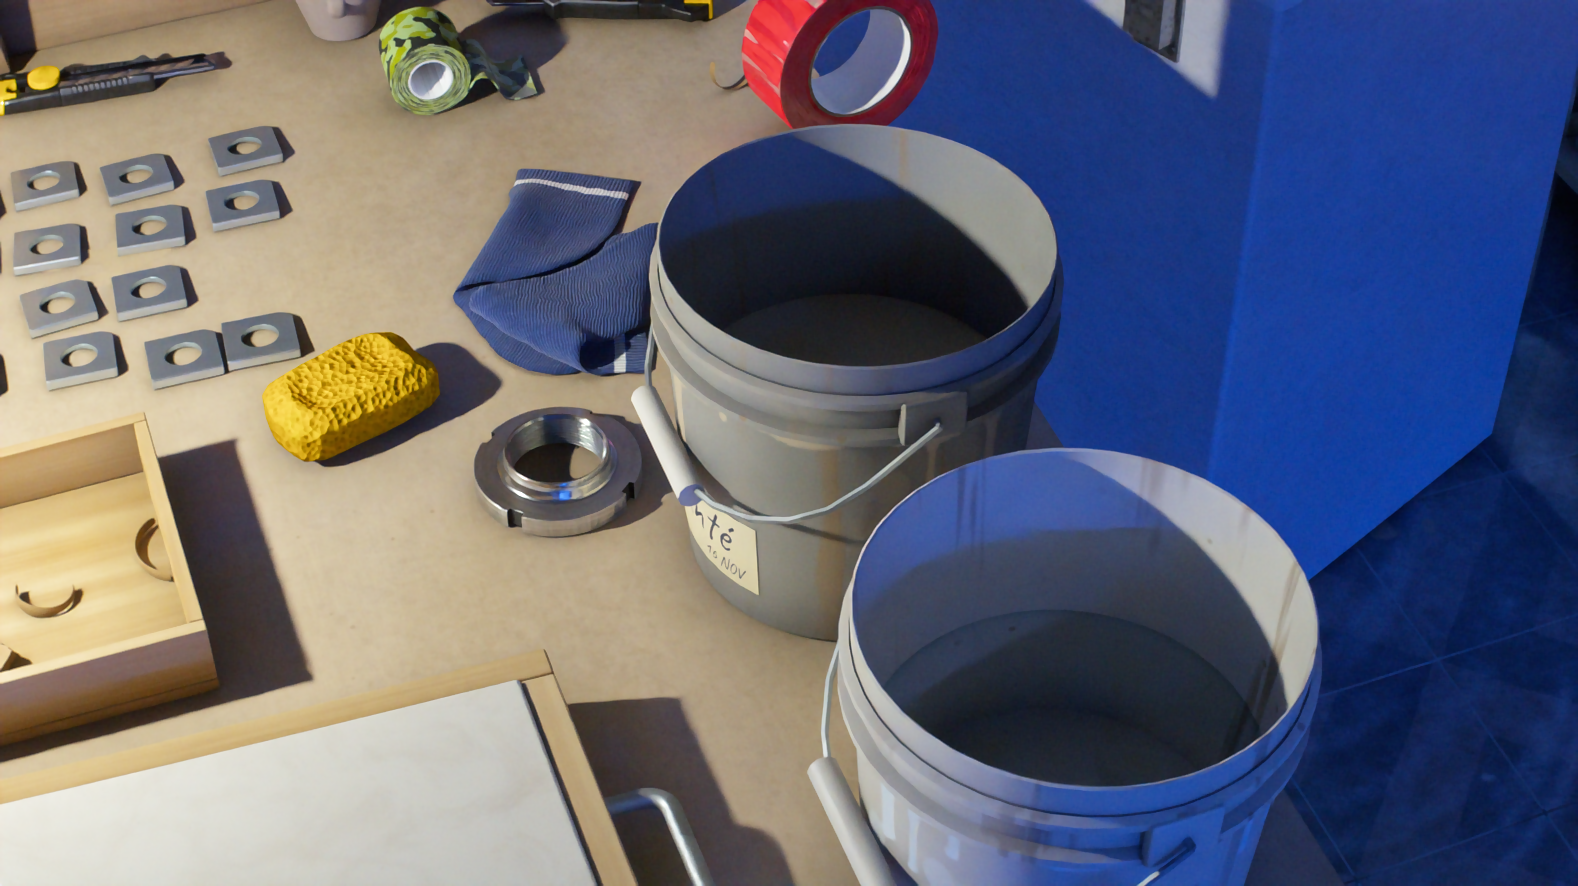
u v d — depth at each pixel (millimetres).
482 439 1387
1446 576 2511
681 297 1170
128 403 1407
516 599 1292
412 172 1581
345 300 1481
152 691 1222
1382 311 2293
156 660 1210
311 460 1357
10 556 1298
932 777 971
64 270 1503
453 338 1454
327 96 1648
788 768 1207
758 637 1274
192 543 1320
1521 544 2548
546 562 1313
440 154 1596
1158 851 962
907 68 1596
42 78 1627
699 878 1118
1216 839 972
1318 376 2262
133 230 1534
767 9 1549
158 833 1110
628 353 1437
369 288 1489
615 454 1358
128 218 1535
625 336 1445
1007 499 1103
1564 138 2703
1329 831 2255
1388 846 2240
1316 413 2300
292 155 1596
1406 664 2417
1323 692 2389
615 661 1260
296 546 1320
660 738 1220
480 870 1099
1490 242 2400
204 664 1224
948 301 1328
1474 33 2143
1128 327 2198
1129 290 2174
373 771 1142
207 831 1112
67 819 1114
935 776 971
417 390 1378
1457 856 2230
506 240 1501
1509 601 2484
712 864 1161
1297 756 1009
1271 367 2181
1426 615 2469
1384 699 2381
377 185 1570
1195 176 2040
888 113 1611
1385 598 2487
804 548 1223
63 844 1103
